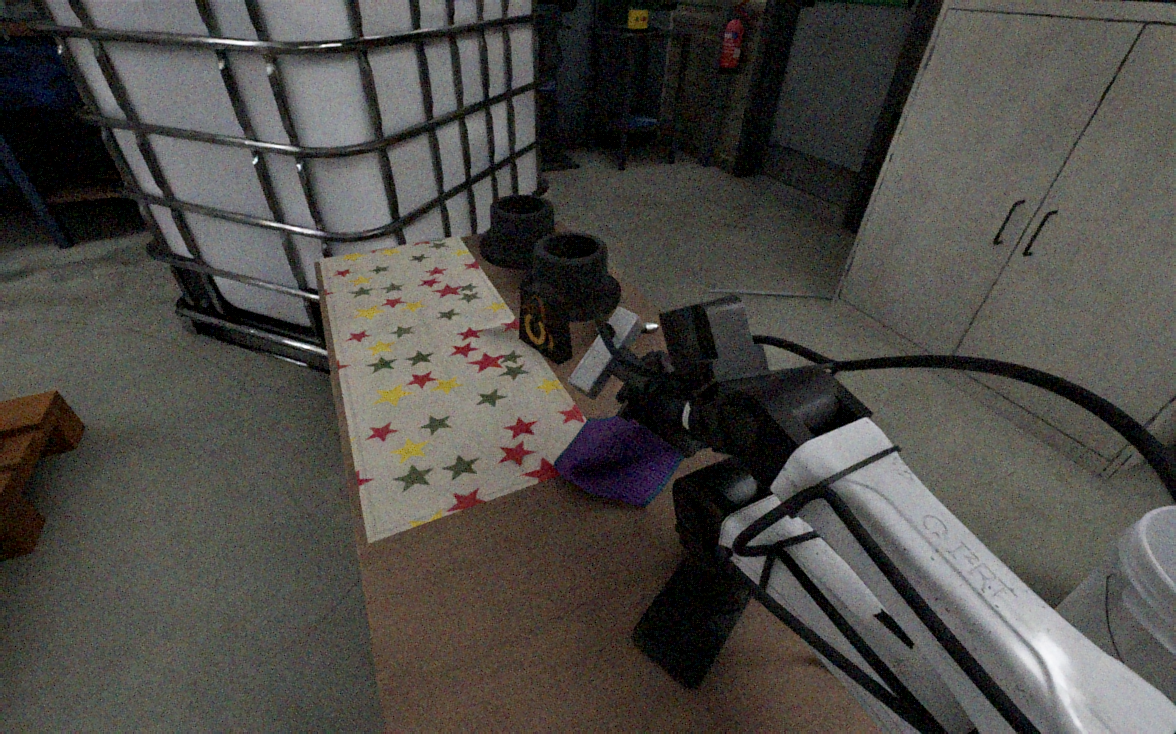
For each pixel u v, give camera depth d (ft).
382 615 1.595
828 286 7.364
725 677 1.469
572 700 1.417
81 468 4.545
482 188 5.913
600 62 11.855
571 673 1.472
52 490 4.352
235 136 4.134
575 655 1.510
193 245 5.242
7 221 8.786
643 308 3.060
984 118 4.760
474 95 5.336
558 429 2.245
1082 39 4.036
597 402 2.392
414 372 2.545
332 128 3.941
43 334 6.158
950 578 0.850
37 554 3.883
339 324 2.875
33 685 3.183
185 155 4.572
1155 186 3.865
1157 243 3.927
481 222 6.085
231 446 4.775
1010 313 4.948
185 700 3.129
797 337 6.326
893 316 6.072
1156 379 4.115
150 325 6.341
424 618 1.590
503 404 2.368
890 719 1.012
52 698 3.128
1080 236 4.334
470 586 1.674
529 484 2.004
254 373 5.628
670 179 11.023
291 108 3.854
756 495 1.428
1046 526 4.203
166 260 5.430
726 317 1.276
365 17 3.818
